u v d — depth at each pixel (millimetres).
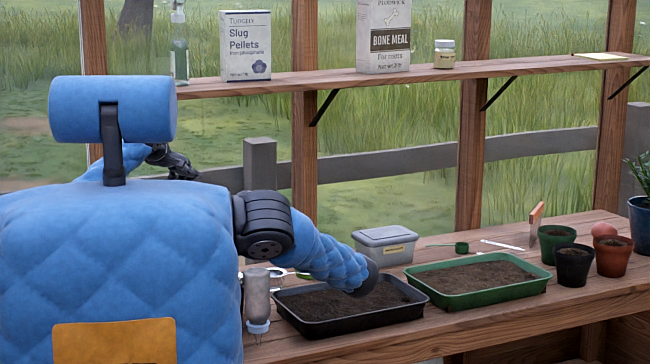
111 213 1408
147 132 1514
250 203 1579
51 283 1373
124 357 1411
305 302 2233
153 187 1523
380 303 2231
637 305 2507
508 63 2728
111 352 1407
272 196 1589
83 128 1505
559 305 2358
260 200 1579
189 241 1409
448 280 2371
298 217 1620
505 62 2750
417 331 2170
